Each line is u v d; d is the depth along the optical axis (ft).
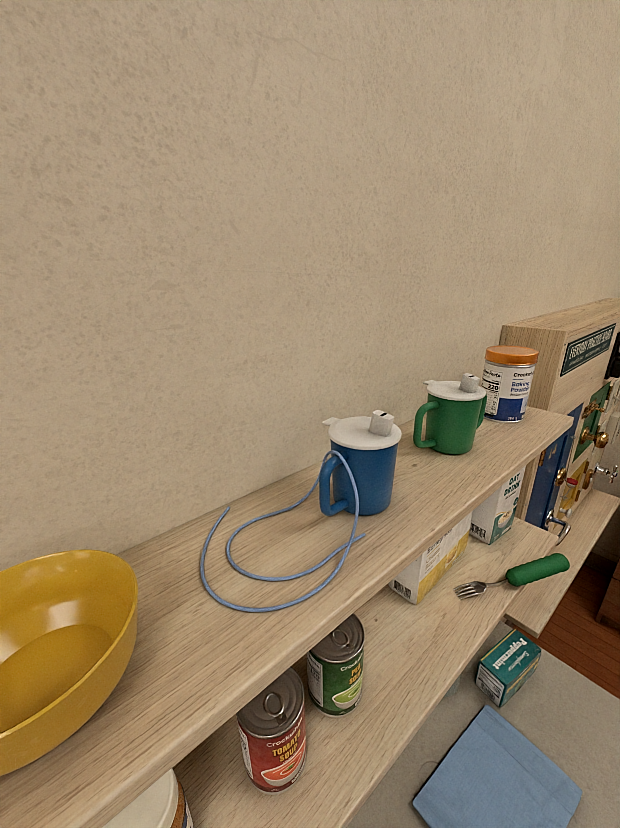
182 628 0.980
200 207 1.121
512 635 2.726
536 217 2.643
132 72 0.926
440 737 2.359
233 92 1.093
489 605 2.011
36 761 0.720
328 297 1.559
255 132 1.167
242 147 1.154
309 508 1.456
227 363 1.329
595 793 2.093
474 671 2.735
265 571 1.158
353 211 1.519
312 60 1.225
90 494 1.142
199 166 1.087
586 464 4.357
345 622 1.556
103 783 0.686
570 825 1.976
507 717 2.453
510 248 2.513
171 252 1.102
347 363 1.751
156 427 1.221
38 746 0.647
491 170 2.100
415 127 1.618
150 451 1.231
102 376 1.072
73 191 0.914
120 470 1.182
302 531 1.330
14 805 0.661
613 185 3.542
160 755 0.726
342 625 1.542
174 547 1.269
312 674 1.496
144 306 1.094
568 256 3.276
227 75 1.069
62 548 1.131
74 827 0.635
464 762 2.199
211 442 1.377
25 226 0.874
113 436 1.139
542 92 2.229
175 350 1.192
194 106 1.036
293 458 1.689
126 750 0.733
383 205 1.621
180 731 0.761
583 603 6.604
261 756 1.220
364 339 1.784
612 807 2.037
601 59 2.628
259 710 1.252
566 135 2.597
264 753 1.210
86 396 1.059
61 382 1.009
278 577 1.120
